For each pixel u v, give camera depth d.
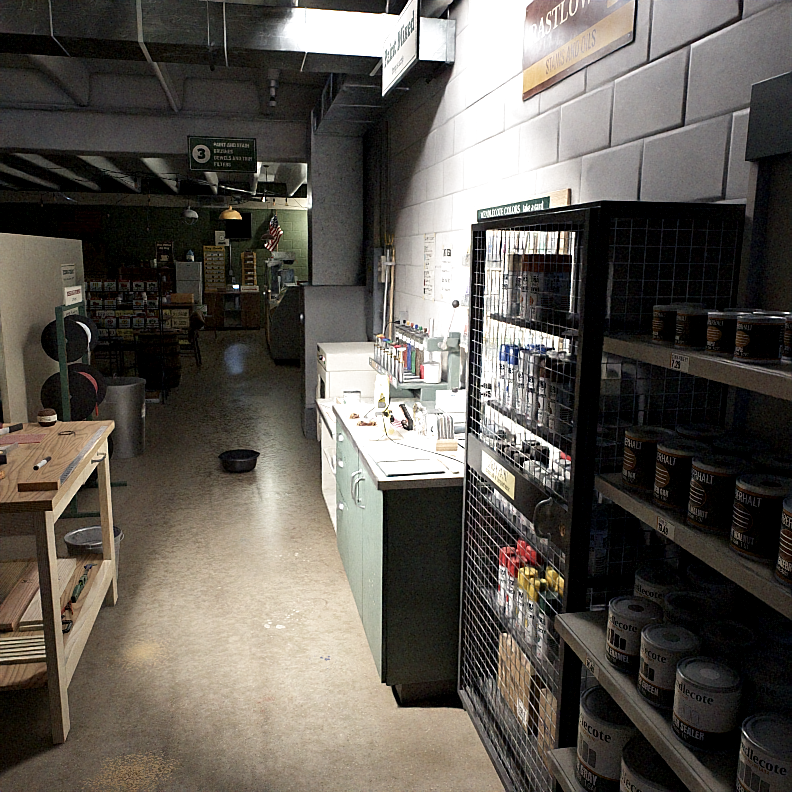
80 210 16.073
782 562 1.130
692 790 1.213
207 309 16.491
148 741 2.603
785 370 1.139
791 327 1.235
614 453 1.880
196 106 6.940
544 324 2.110
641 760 1.495
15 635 2.842
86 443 3.109
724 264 1.779
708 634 1.416
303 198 16.586
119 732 2.650
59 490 2.495
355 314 6.787
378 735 2.649
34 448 3.021
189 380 10.057
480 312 2.510
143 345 9.255
